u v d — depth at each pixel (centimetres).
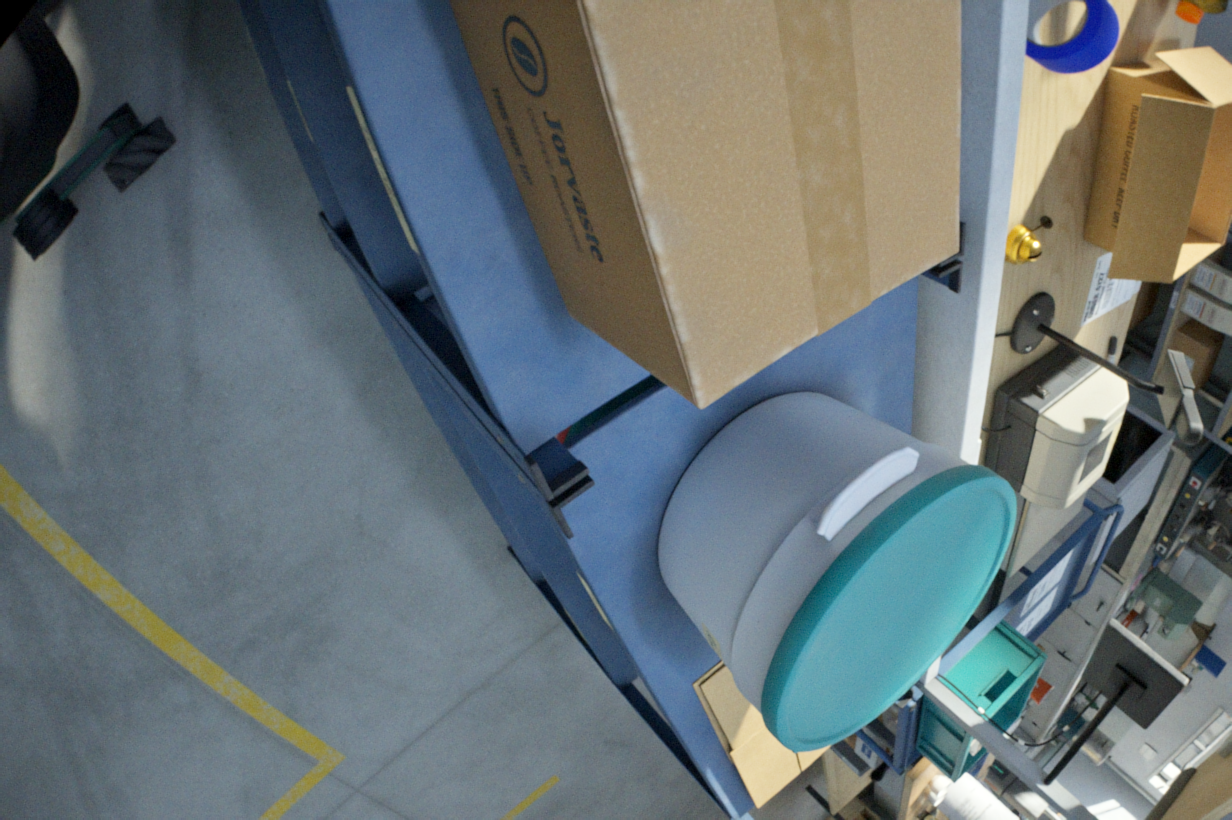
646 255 28.5
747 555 56.4
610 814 304.8
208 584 107.7
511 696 206.8
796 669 53.6
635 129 22.6
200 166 61.6
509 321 40.0
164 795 119.6
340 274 95.1
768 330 36.0
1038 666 171.0
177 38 43.2
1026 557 156.9
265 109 63.9
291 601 127.6
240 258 78.0
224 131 61.0
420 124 26.8
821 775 497.7
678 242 28.1
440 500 145.3
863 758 344.9
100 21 30.5
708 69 22.5
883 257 38.1
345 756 165.9
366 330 106.5
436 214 31.4
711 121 24.5
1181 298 250.1
